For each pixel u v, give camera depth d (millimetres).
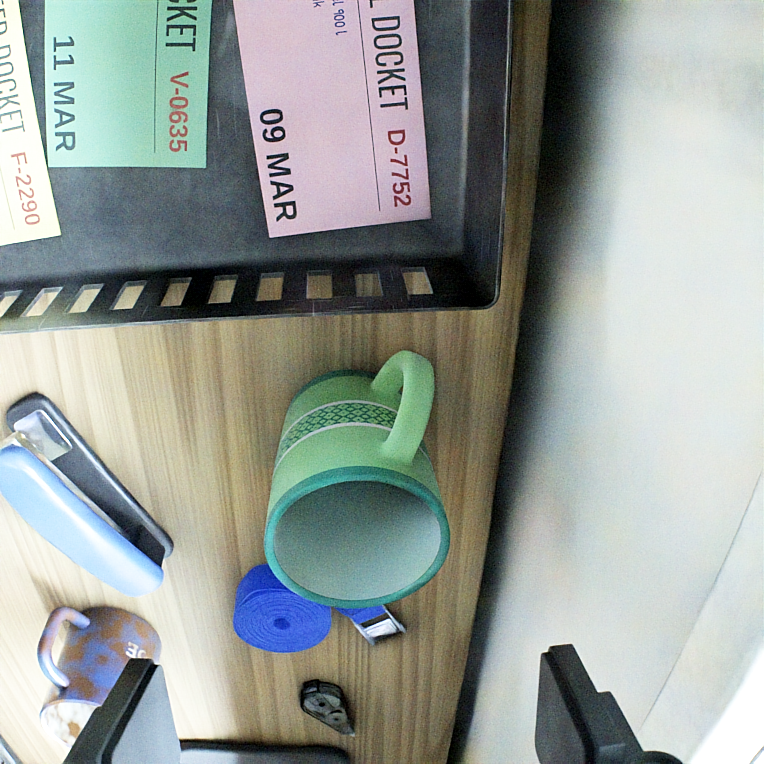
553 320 382
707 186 211
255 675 531
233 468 421
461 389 404
